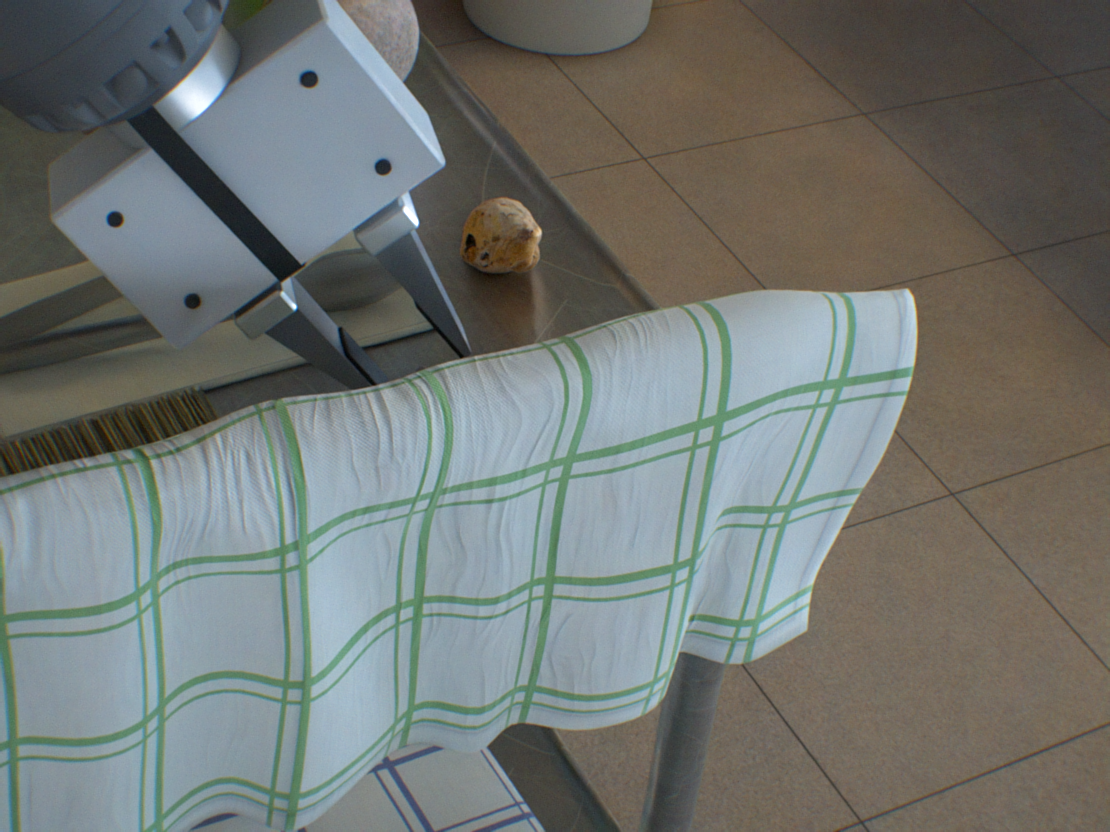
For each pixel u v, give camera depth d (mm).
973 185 2661
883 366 813
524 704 841
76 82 697
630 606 809
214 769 783
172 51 709
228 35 752
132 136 745
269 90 746
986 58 2917
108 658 704
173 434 824
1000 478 2231
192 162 749
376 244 798
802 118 2745
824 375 798
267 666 746
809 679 1986
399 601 779
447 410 725
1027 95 2850
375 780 1108
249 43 756
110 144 767
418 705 824
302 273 918
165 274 780
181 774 772
